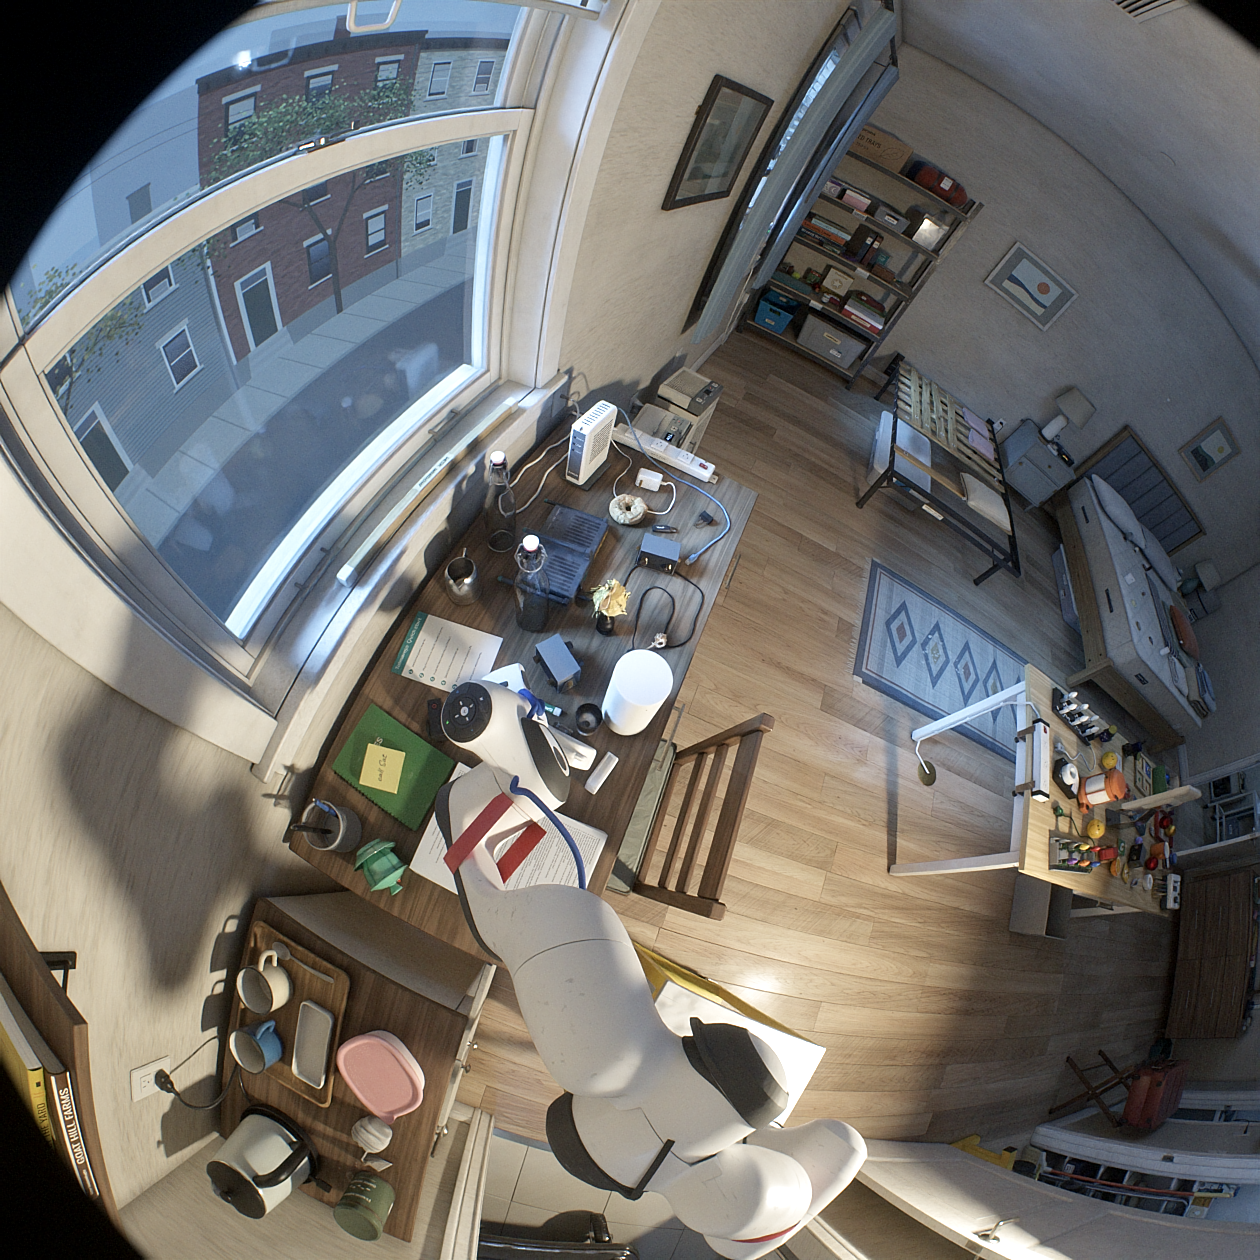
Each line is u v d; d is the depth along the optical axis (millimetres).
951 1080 1541
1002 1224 505
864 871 1798
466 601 860
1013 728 2441
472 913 374
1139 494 3145
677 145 634
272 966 434
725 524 1196
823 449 2733
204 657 376
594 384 1255
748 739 924
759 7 274
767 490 2394
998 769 2284
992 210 1839
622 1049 254
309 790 660
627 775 881
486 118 280
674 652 1011
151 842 251
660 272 1138
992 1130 1474
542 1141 1004
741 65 475
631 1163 234
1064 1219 512
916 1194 797
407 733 742
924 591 2555
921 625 2432
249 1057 326
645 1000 303
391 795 693
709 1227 203
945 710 2273
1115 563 2738
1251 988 1576
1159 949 2416
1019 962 1899
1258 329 1062
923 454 2919
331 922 631
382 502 689
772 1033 748
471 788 484
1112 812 1438
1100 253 1707
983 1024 1703
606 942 326
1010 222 1860
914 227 2192
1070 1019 1881
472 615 877
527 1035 1163
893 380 3392
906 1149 1243
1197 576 3490
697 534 1151
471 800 478
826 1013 1519
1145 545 3133
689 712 1788
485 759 474
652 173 662
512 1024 1162
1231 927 1936
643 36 239
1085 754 1477
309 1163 283
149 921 226
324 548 587
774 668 1995
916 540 2719
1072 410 2690
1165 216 1006
